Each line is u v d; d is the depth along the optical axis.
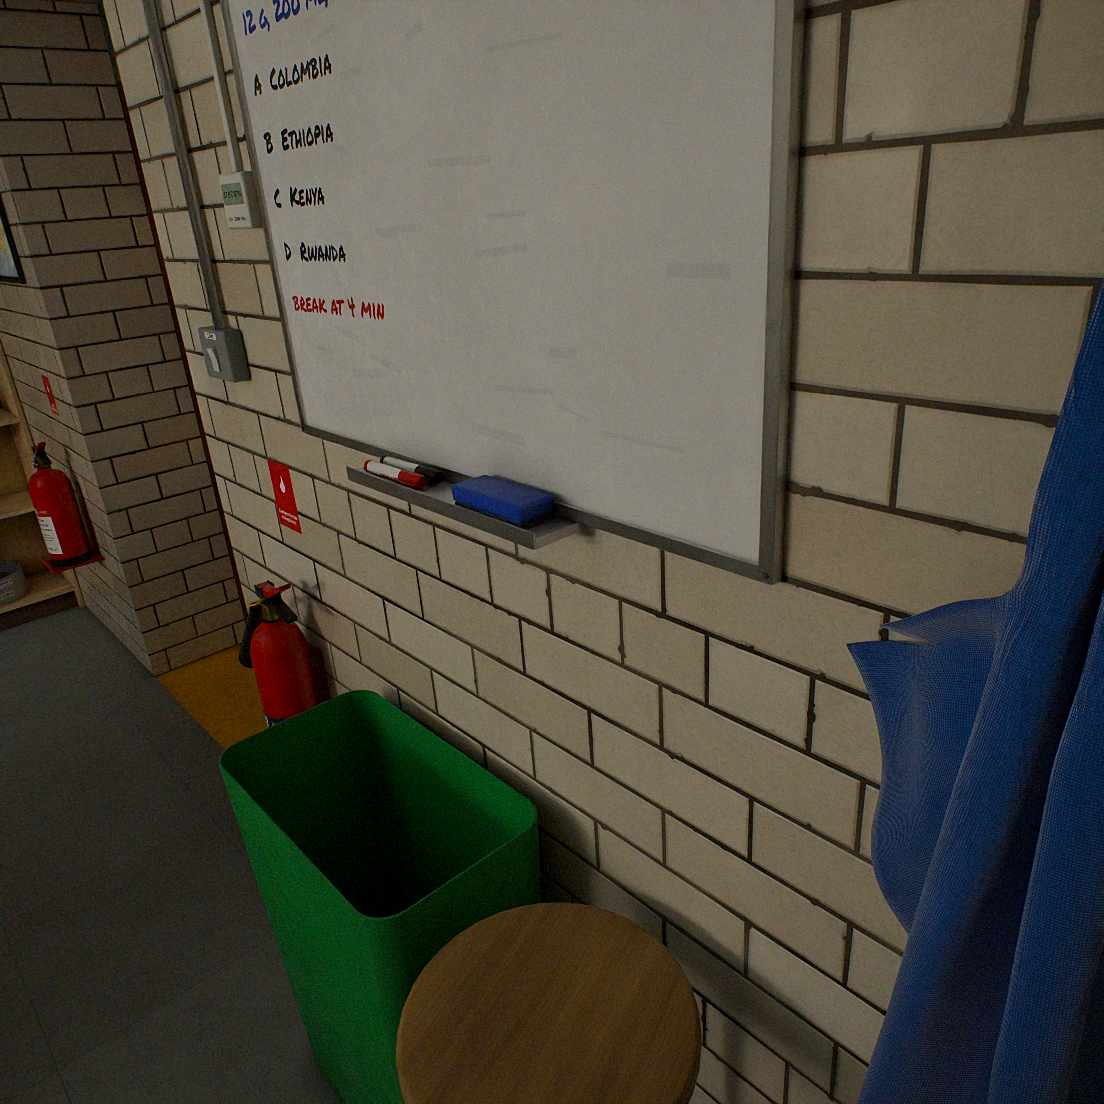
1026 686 0.512
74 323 2.548
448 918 1.072
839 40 0.586
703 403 0.760
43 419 3.022
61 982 1.808
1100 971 0.598
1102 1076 0.650
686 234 0.716
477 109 0.857
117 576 2.923
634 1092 0.837
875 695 0.732
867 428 0.662
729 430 0.747
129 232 2.585
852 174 0.608
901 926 0.795
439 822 1.424
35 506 2.852
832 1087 0.942
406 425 1.154
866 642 0.719
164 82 1.363
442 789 1.379
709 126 0.668
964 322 0.583
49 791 2.423
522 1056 0.881
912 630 0.637
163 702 2.826
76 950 1.885
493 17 0.802
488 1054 0.886
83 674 3.040
